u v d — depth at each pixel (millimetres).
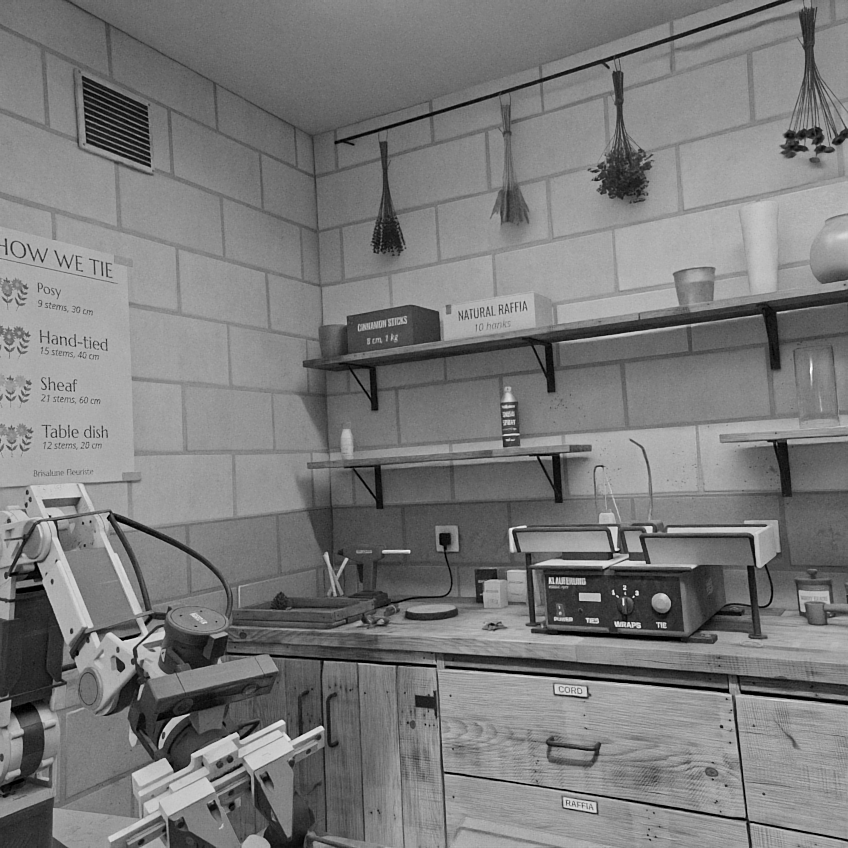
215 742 794
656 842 1851
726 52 2437
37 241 2100
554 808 1964
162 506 2371
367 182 3024
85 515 999
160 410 2392
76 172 2227
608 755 1906
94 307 2223
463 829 616
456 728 2092
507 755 2024
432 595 2838
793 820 1726
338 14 2362
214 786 774
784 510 2319
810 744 1713
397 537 2915
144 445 2333
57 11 2233
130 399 2297
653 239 2514
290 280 2959
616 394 2552
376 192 3004
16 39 2122
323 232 3115
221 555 2554
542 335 2468
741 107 2411
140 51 2459
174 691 775
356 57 2597
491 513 2743
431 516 2852
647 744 1865
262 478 2743
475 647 2073
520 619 2294
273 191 2921
